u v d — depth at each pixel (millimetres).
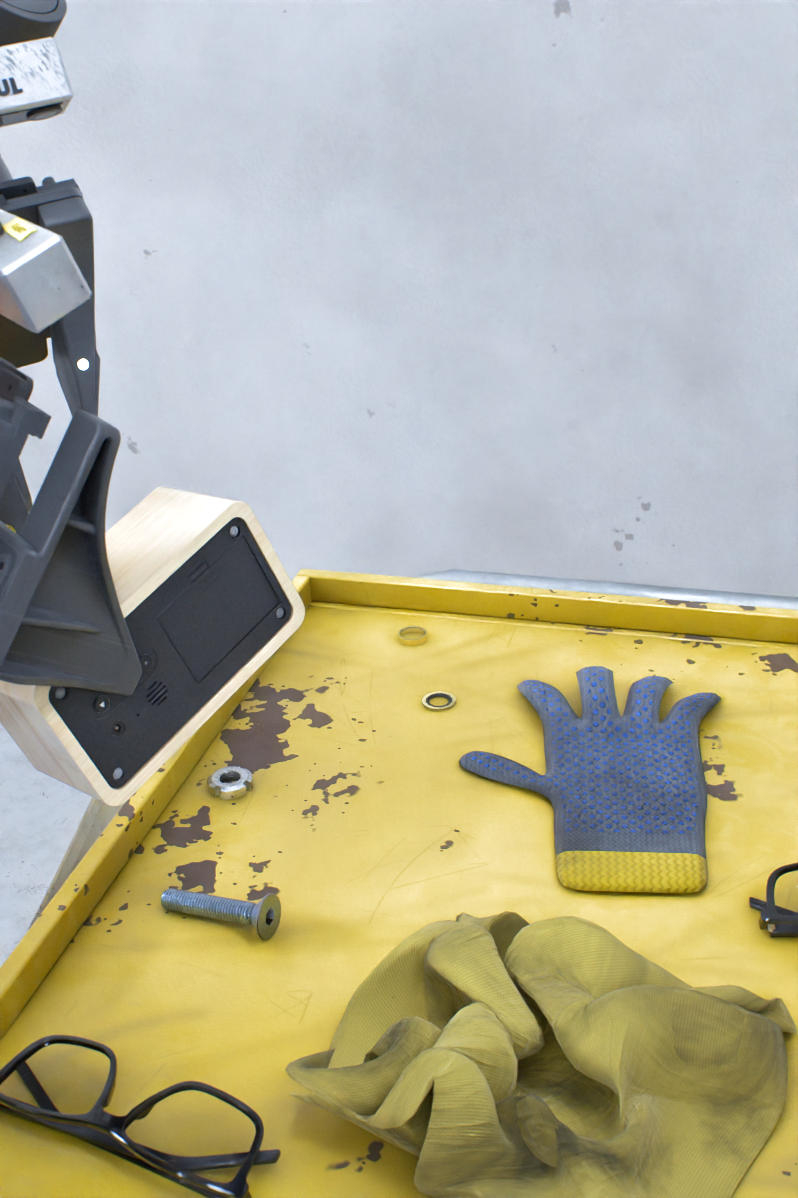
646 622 1034
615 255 1336
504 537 1499
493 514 1491
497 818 850
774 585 1442
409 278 1400
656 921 763
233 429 1528
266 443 1525
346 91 1335
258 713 965
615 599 1036
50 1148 650
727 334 1341
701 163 1279
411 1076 597
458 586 1066
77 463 515
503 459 1459
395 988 686
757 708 941
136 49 1371
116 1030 712
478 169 1334
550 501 1466
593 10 1247
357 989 682
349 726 946
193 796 884
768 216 1284
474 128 1319
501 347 1406
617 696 962
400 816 856
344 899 791
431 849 827
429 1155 600
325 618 1079
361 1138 646
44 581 541
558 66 1275
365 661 1020
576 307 1368
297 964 747
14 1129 660
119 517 1619
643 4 1234
